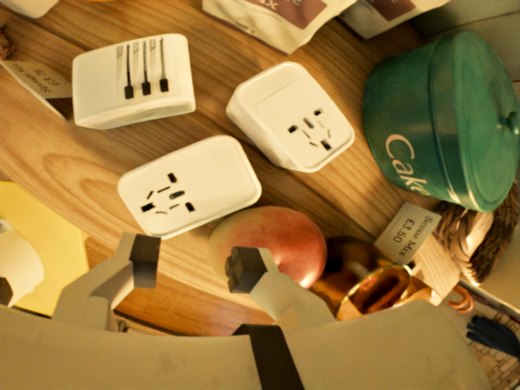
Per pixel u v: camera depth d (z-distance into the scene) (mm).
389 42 168
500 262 288
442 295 366
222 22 128
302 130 128
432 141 124
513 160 137
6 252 186
